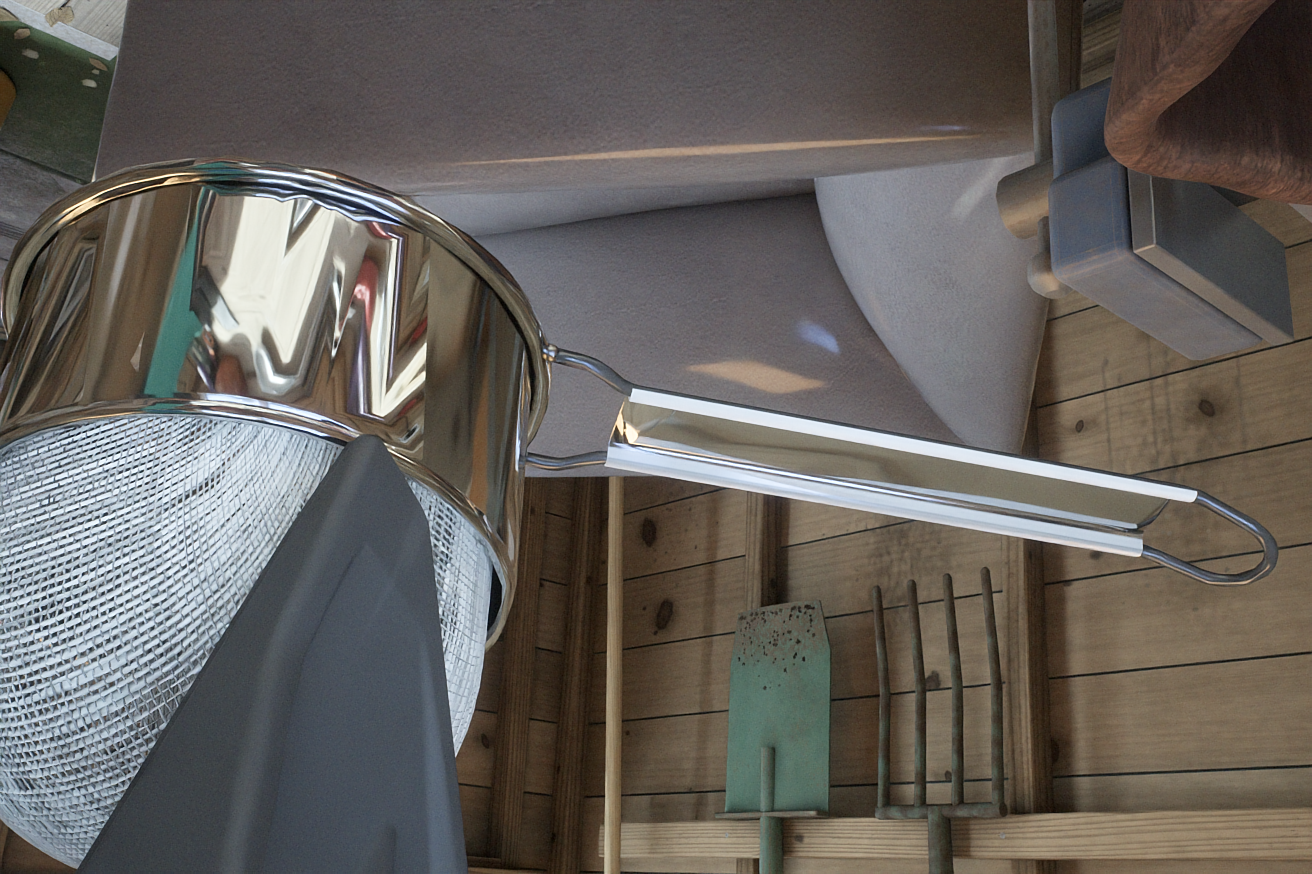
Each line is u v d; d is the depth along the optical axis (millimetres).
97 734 129
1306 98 283
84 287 149
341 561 122
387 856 121
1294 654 1543
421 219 159
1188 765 1592
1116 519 206
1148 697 1649
